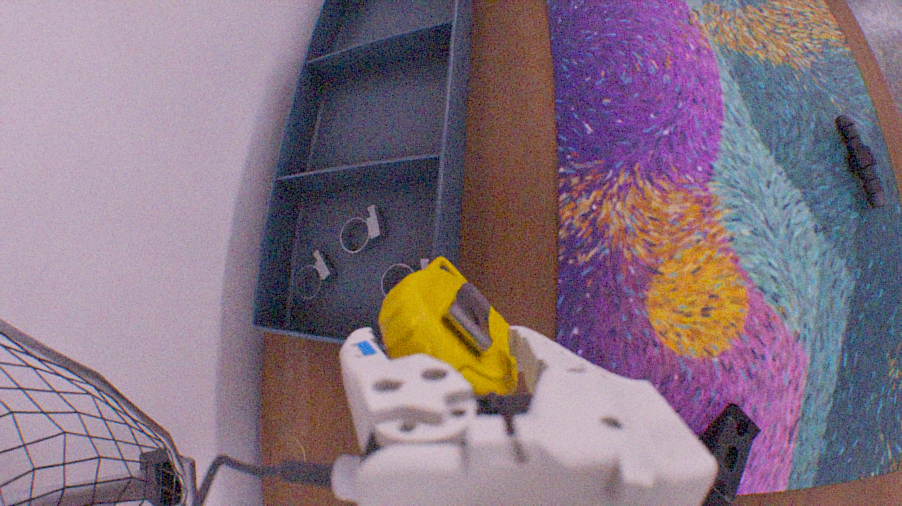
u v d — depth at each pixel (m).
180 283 0.240
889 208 0.138
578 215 0.222
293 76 0.344
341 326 0.267
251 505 0.283
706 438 0.163
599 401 0.061
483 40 0.272
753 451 0.158
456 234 0.240
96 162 0.168
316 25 0.297
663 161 0.207
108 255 0.182
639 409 0.069
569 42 0.243
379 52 0.280
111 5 0.150
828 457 0.135
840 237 0.155
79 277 0.162
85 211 0.164
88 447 0.153
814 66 0.169
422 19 0.296
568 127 0.233
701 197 0.195
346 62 0.293
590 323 0.209
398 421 0.061
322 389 0.268
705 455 0.052
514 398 0.075
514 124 0.249
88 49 0.144
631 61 0.224
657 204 0.205
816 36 0.168
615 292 0.207
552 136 0.238
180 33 0.211
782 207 0.174
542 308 0.222
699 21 0.208
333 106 0.312
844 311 0.148
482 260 0.241
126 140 0.188
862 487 0.117
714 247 0.188
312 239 0.291
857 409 0.132
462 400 0.067
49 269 0.141
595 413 0.057
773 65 0.183
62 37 0.124
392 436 0.057
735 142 0.191
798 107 0.174
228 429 0.273
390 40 0.265
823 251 0.159
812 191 0.166
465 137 0.257
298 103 0.289
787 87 0.178
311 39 0.294
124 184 0.191
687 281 0.192
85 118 0.155
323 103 0.317
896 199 0.136
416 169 0.246
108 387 0.134
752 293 0.175
